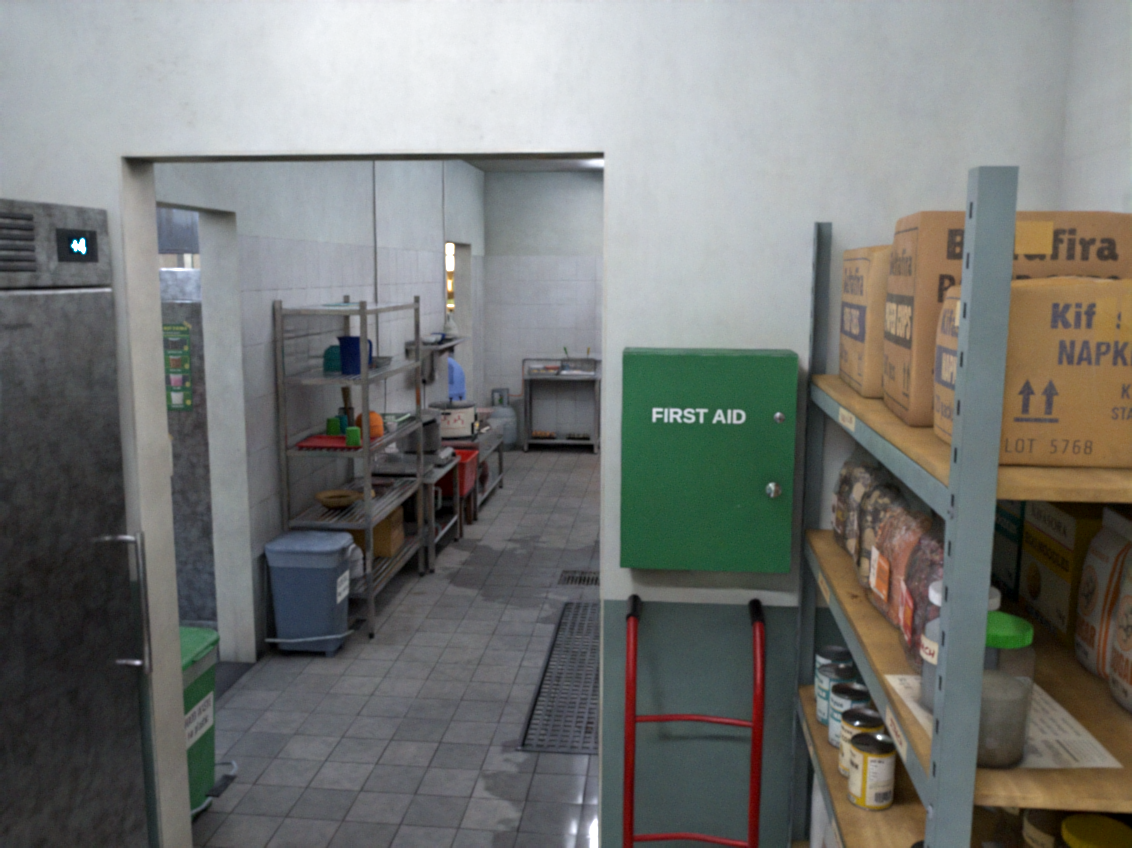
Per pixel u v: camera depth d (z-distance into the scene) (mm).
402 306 5481
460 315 9815
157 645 2469
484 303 10458
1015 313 1102
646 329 2195
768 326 2167
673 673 2307
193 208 4176
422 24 2146
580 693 4403
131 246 2312
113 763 2287
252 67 2197
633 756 2144
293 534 4853
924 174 2088
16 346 1916
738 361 2037
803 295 2150
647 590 2284
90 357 2166
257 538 4728
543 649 4932
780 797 2326
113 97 2239
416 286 7622
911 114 2073
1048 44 2025
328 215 5620
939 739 1073
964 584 1038
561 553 6612
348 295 5879
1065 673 1398
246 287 4546
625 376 2065
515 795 3552
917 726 1234
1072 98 2008
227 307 4488
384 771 3716
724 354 2040
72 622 2118
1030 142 2057
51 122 2262
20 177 2289
